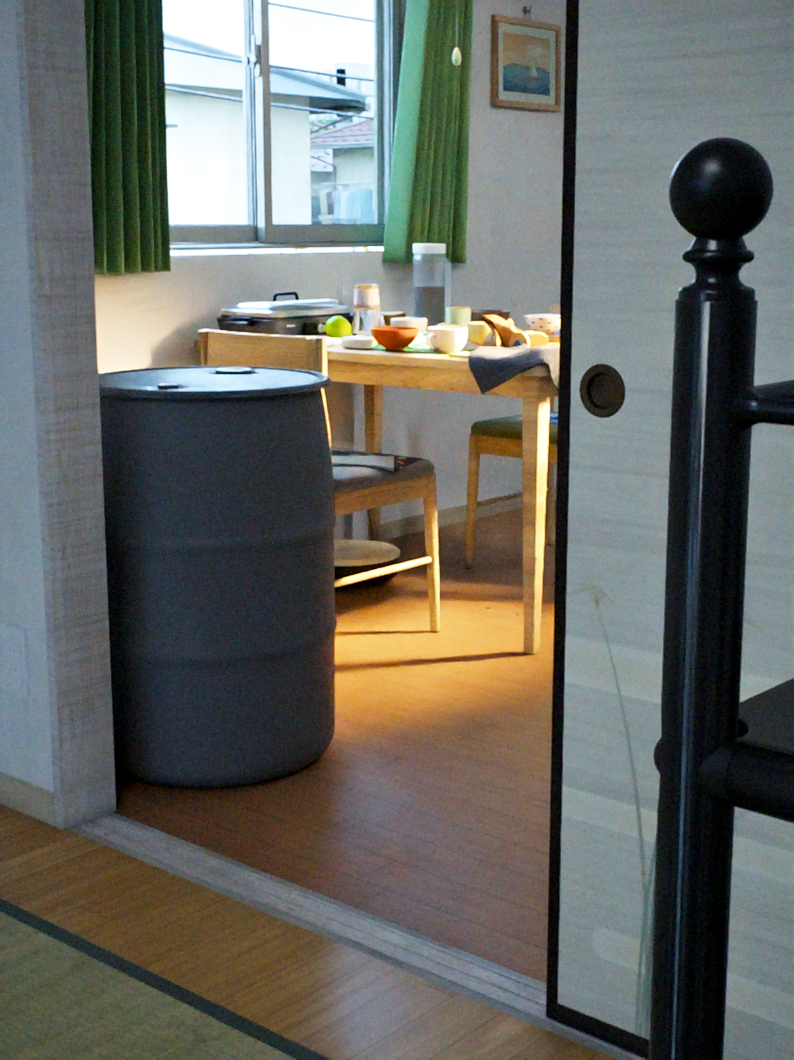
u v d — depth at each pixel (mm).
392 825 2586
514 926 2215
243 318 4047
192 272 4152
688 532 300
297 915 2245
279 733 2746
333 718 2908
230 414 2611
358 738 3023
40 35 2332
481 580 4358
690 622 303
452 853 2471
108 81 3750
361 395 4742
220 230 4326
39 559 2506
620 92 1685
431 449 5040
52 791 2583
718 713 306
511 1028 1934
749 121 1589
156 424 2608
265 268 4359
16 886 2351
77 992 2026
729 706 307
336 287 4593
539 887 2344
